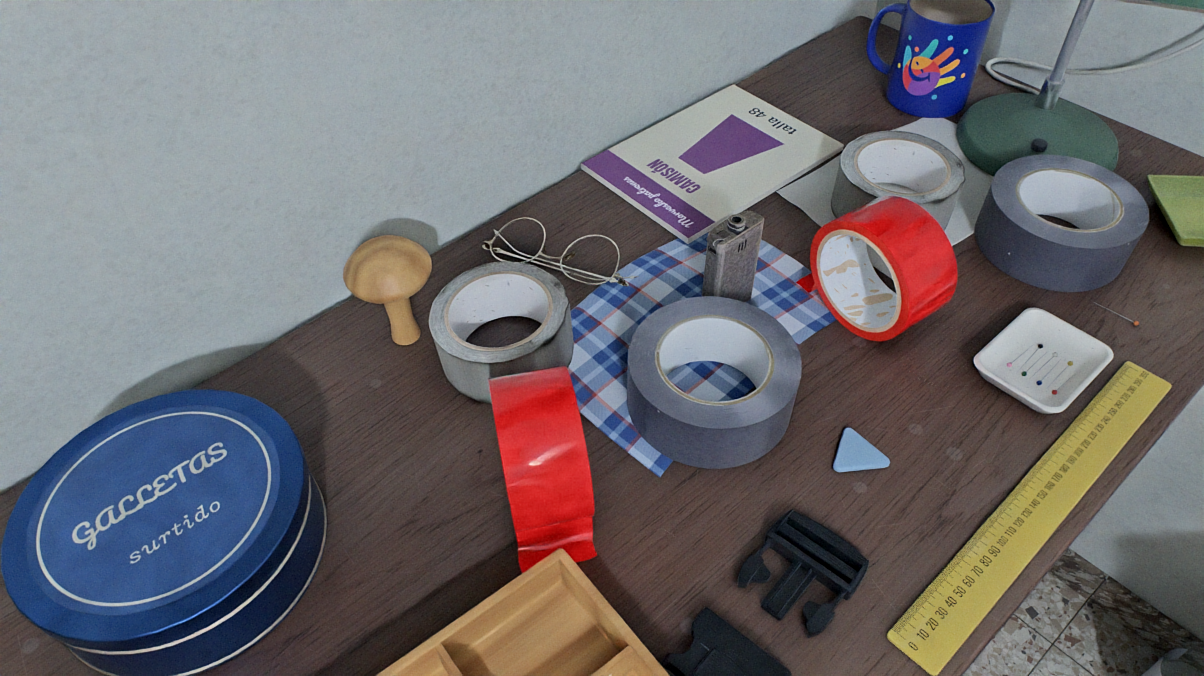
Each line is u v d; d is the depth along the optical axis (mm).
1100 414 617
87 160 537
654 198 793
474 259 754
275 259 673
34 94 497
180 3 524
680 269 736
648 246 758
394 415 640
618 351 675
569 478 510
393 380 663
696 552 557
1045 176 739
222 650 506
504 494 591
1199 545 1124
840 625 521
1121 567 1244
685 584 542
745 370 650
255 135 604
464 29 675
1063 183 742
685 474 597
